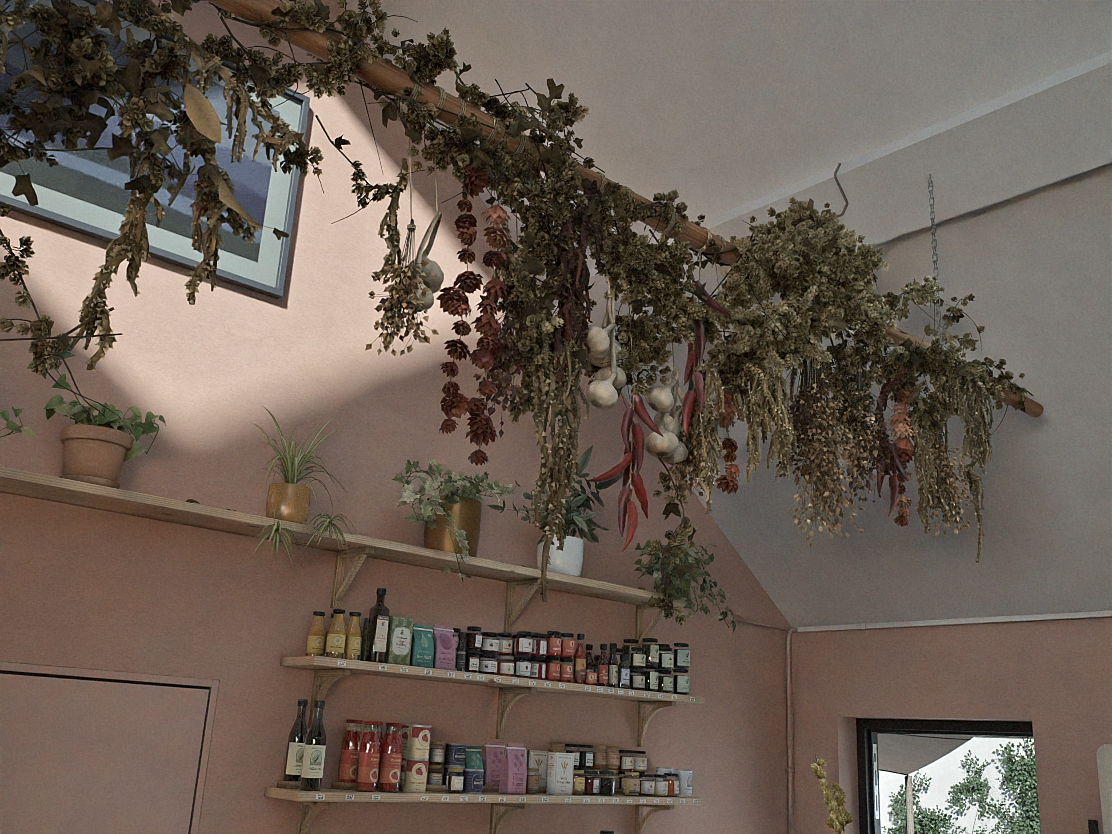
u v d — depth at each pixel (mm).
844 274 2595
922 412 2797
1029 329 3516
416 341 4013
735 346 2223
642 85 3642
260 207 3652
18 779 2845
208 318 3463
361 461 3751
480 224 4346
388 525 3775
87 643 3025
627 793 4080
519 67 3849
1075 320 3413
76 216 3220
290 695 3406
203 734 3206
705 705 4704
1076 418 3648
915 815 13326
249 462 3464
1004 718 4343
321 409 3682
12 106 1439
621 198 2069
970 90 3104
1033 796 12159
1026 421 3758
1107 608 4137
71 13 1412
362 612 3639
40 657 2936
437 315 4105
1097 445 3677
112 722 3031
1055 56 2929
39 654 2936
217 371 3449
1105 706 4066
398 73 1859
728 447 2243
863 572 4704
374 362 3867
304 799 3140
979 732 4591
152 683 3140
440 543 3702
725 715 4779
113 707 3040
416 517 3577
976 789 12762
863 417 2544
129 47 1530
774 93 3418
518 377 4327
